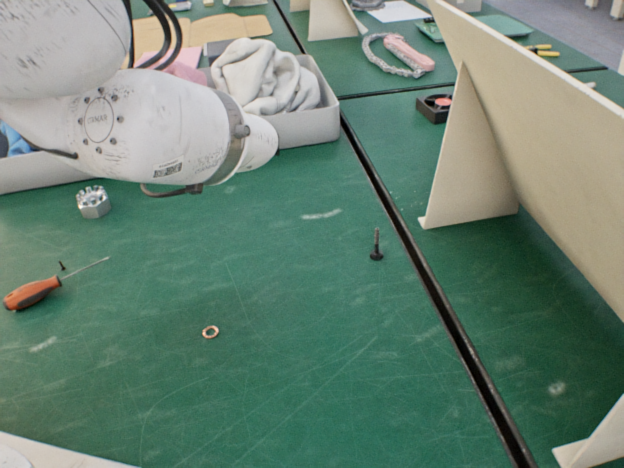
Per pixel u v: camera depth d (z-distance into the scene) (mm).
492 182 651
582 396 459
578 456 383
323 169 823
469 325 542
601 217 402
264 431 458
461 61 538
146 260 668
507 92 456
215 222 726
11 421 478
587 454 383
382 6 1614
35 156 802
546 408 453
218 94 361
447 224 683
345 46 1322
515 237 653
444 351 517
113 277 645
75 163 339
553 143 416
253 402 484
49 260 682
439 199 652
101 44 244
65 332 572
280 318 570
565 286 576
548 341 515
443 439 439
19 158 798
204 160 341
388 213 756
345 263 637
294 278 621
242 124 370
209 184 385
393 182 778
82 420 476
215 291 612
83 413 483
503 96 476
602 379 471
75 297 619
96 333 568
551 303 557
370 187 771
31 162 807
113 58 255
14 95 265
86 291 626
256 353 532
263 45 896
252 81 890
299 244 673
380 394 482
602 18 4051
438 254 638
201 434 459
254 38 1439
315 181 795
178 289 619
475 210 676
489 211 682
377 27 1447
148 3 212
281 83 947
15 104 294
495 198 669
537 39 1294
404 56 1190
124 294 618
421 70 1112
